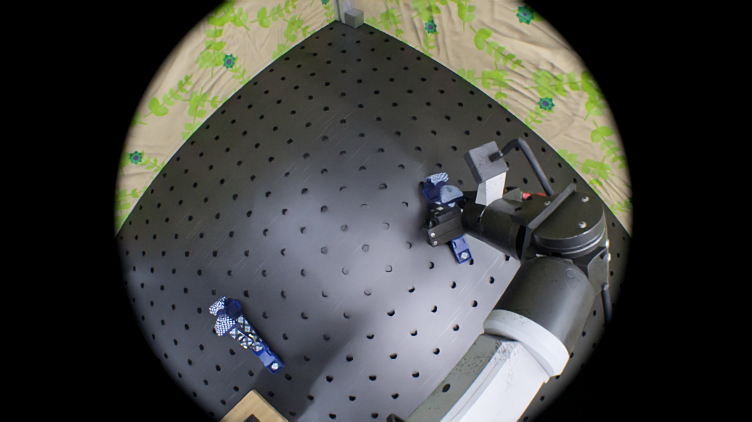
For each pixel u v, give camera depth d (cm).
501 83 38.3
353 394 30.4
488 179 20.0
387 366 31.5
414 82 43.6
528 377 9.1
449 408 8.8
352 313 33.5
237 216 37.2
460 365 11.3
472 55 37.8
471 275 34.6
